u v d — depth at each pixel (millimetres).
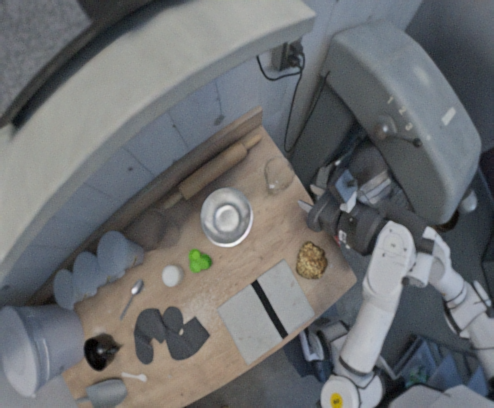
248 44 129
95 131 120
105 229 621
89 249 640
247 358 614
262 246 675
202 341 629
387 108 464
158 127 474
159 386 608
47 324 492
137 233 703
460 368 1201
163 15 137
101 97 125
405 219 294
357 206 360
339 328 806
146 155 528
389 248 278
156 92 122
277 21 129
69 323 594
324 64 596
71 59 139
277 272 650
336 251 659
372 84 466
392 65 419
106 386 603
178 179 697
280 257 667
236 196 668
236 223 691
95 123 121
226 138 676
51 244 496
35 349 393
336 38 485
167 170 639
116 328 649
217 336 634
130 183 575
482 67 434
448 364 863
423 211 501
